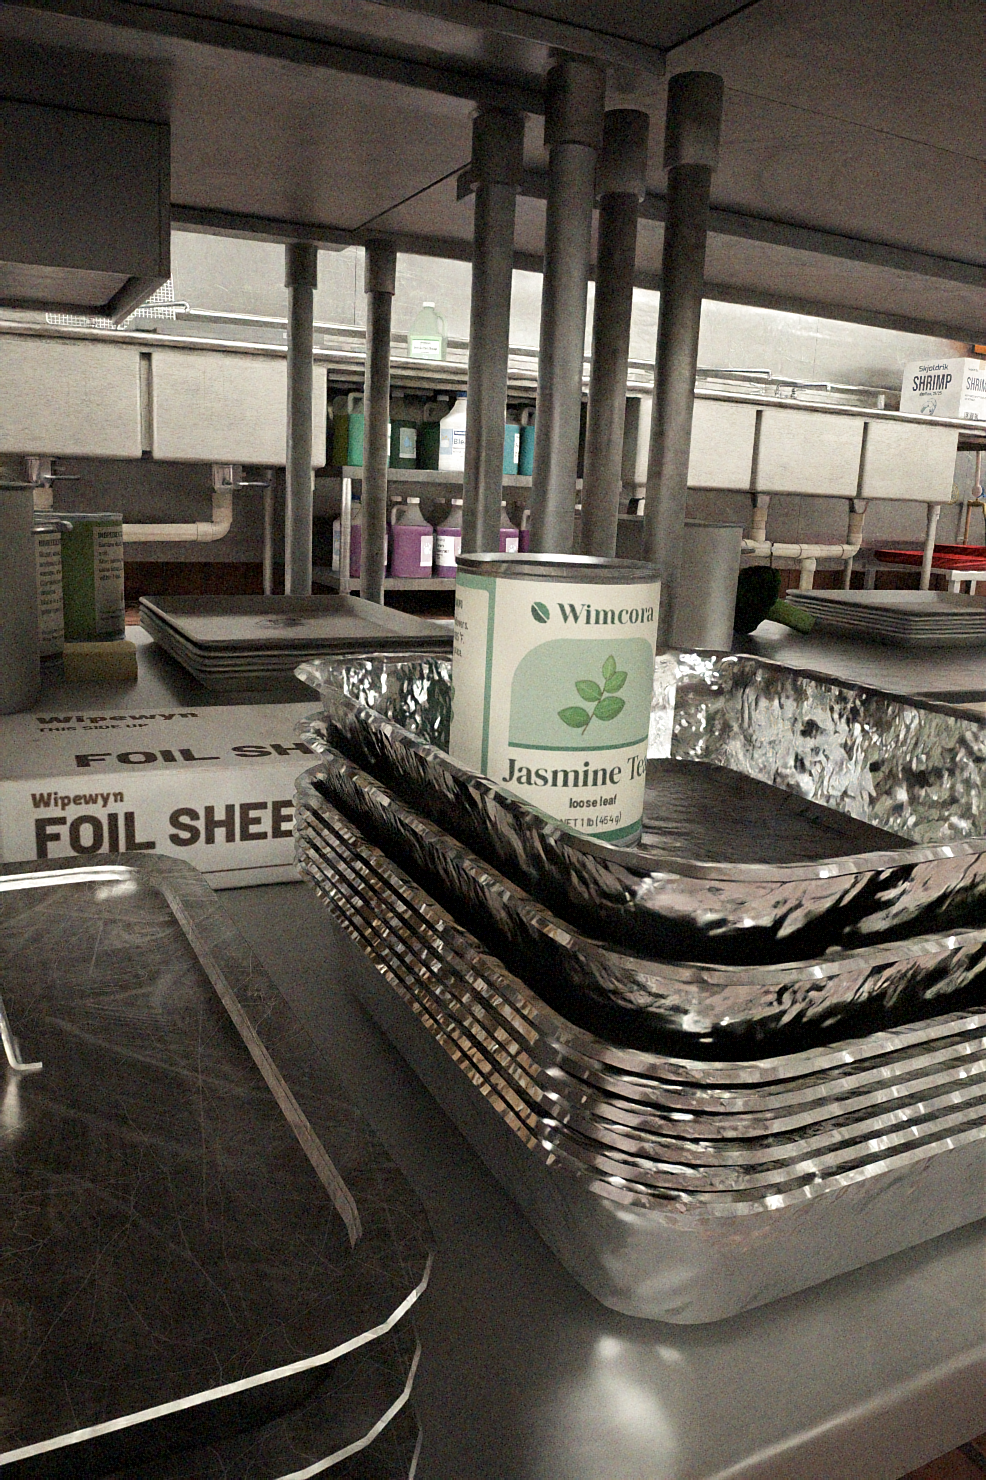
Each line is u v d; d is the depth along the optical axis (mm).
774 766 543
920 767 465
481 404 1073
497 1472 256
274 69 927
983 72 964
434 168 1283
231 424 3451
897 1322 311
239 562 4280
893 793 475
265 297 4097
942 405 5220
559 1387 283
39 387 3176
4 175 1093
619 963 254
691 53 970
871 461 4686
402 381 3820
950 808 447
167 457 3389
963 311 2150
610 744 429
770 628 2040
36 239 1121
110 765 595
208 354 3376
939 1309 316
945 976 294
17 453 3197
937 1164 313
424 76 961
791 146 1214
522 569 409
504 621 417
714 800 530
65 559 1432
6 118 1082
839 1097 273
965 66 954
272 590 4364
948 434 4857
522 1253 335
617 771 434
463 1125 381
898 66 966
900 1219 321
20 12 817
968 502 5977
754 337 5133
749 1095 258
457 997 334
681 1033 269
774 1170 265
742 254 1776
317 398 3555
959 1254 341
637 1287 295
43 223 1120
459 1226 346
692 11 822
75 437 3253
